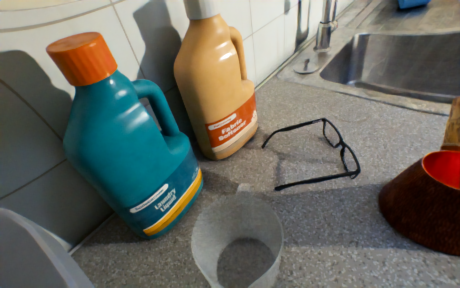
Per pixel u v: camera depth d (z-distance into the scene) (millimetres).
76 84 234
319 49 732
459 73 722
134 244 378
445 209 282
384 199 350
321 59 704
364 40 803
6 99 269
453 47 700
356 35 792
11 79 267
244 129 471
